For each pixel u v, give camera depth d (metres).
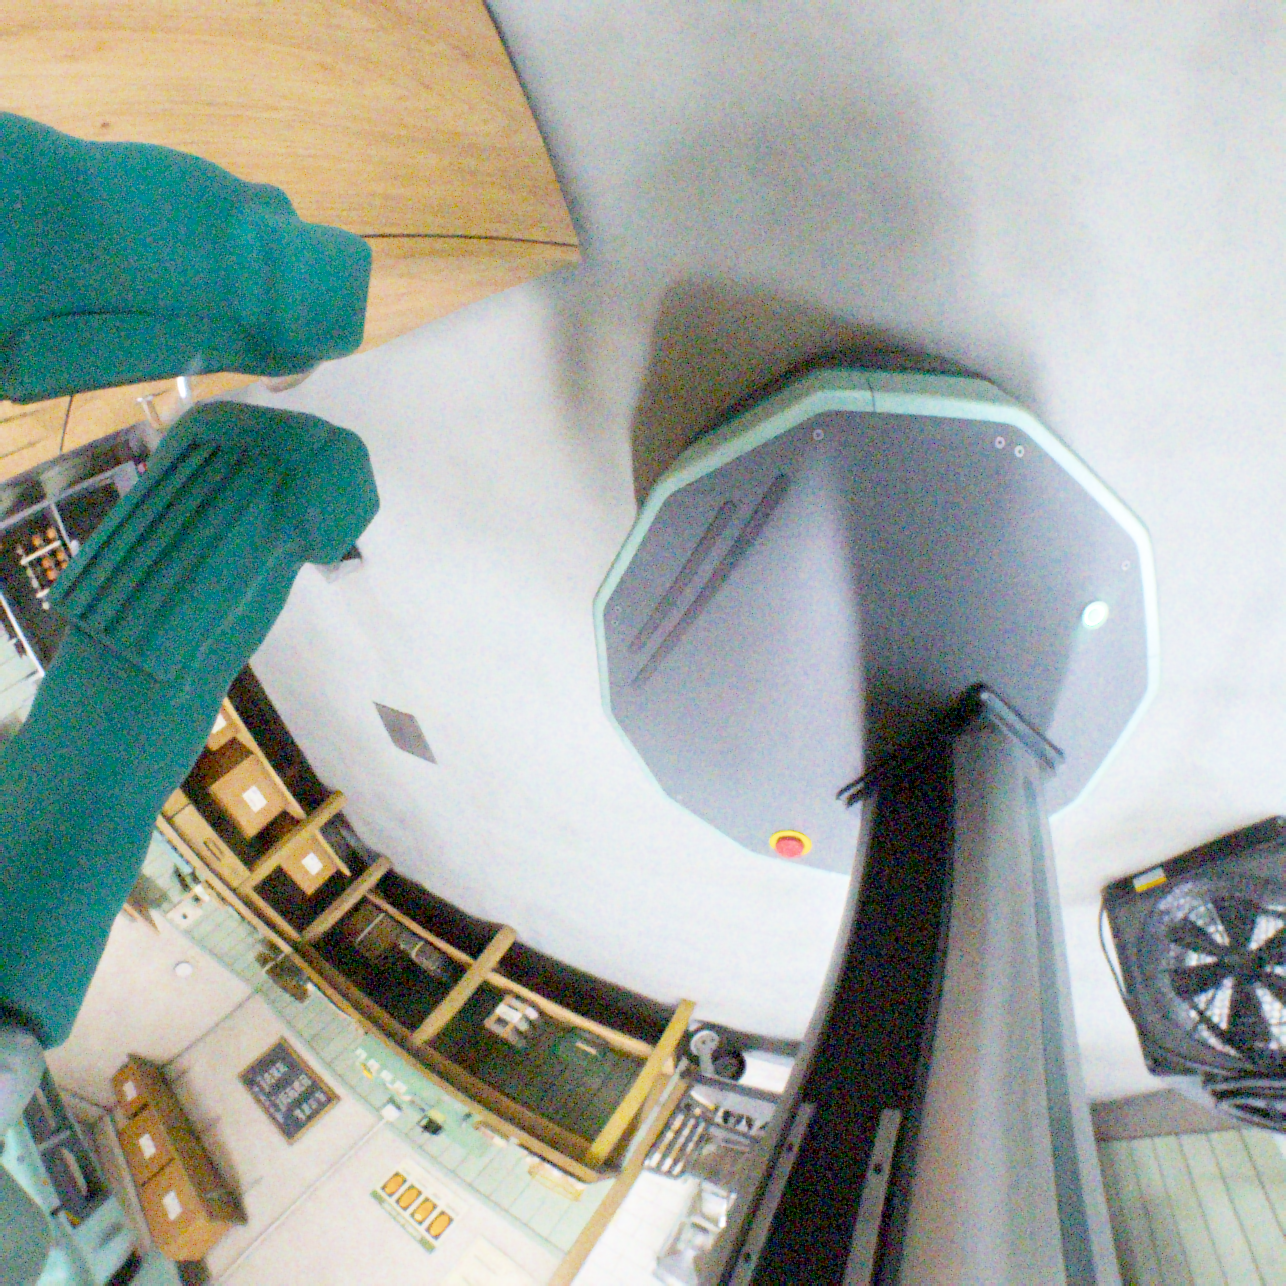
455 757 1.321
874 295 0.364
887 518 0.253
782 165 0.355
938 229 0.286
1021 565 0.197
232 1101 1.477
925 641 0.261
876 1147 0.074
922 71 0.208
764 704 0.369
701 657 0.390
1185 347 0.145
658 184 0.442
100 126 0.149
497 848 1.480
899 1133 0.073
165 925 1.952
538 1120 1.005
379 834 2.307
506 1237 0.781
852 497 0.264
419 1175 1.100
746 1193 0.097
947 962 0.127
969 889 0.150
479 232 0.373
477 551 0.888
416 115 0.315
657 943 1.200
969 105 0.197
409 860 2.236
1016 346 0.281
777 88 0.309
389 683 1.346
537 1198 0.934
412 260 0.325
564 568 0.784
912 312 0.345
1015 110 0.170
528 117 0.442
